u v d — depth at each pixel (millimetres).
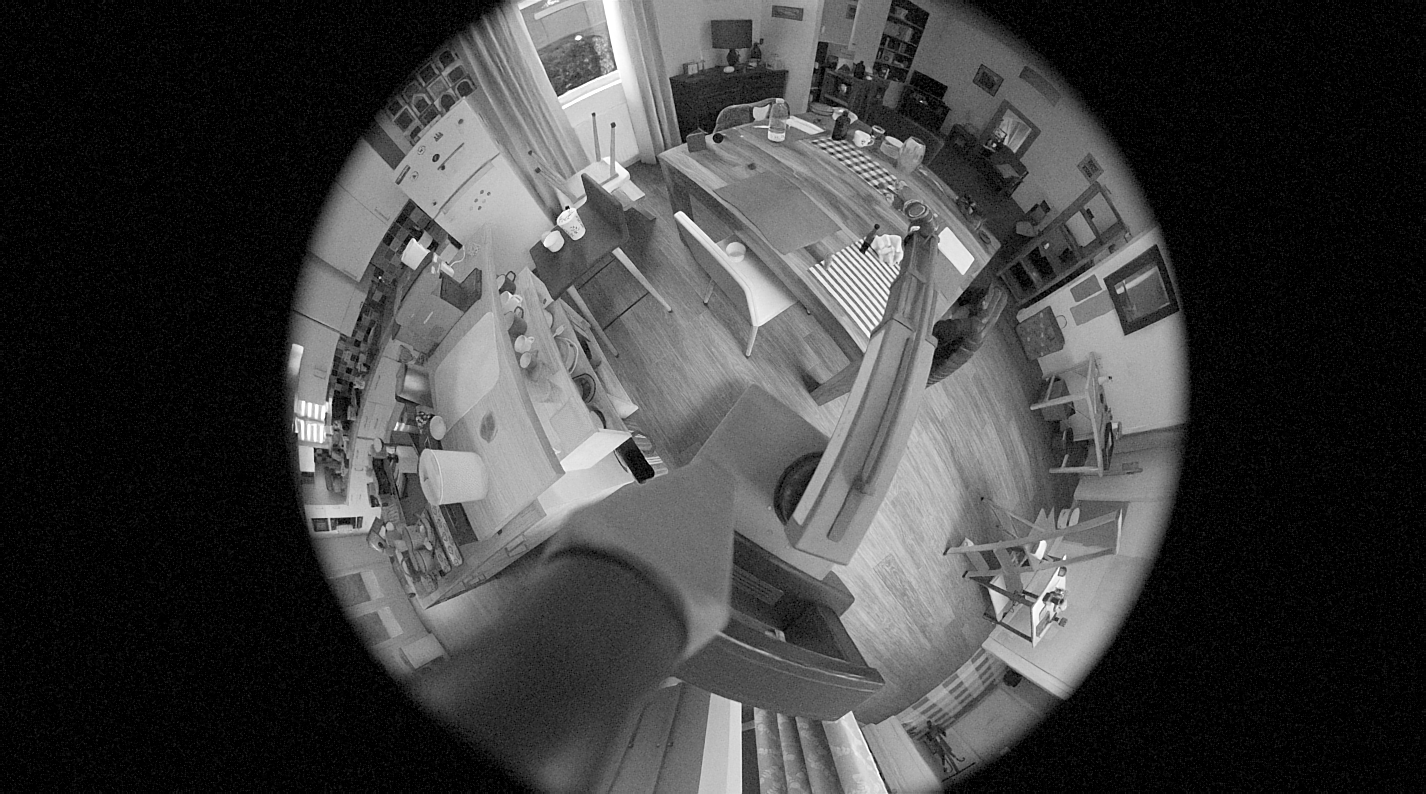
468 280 516
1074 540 944
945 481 1473
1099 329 721
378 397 871
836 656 265
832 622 376
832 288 870
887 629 1280
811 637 354
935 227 466
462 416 484
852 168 998
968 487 1456
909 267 419
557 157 1260
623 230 902
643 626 60
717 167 986
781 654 216
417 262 378
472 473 405
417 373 513
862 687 186
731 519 238
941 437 1525
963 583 1307
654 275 1718
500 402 490
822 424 1552
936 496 1458
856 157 1020
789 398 1578
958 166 2124
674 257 1741
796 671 200
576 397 840
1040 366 1608
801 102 1538
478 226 1000
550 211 1735
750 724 1047
